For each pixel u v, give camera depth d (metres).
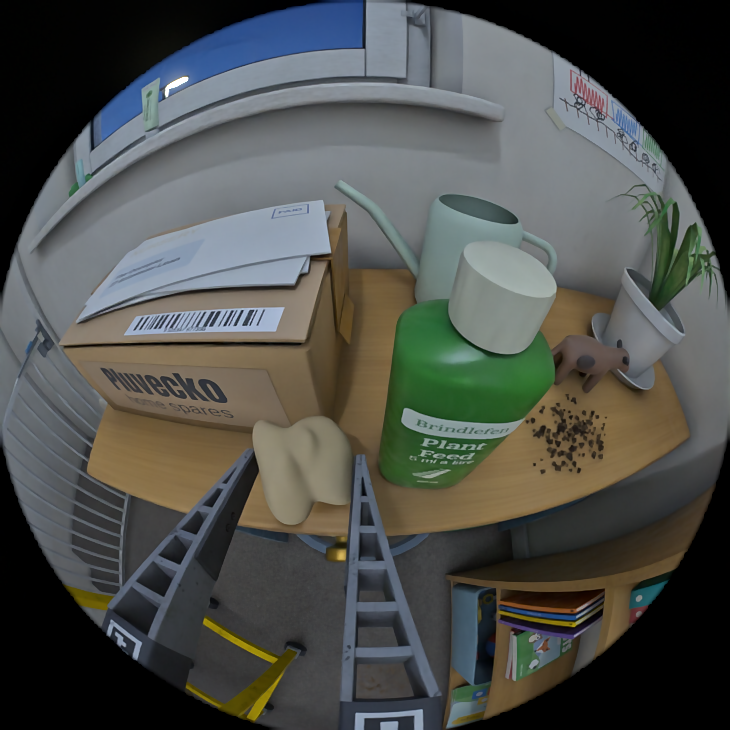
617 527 0.312
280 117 0.193
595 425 0.201
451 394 0.083
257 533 0.531
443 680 0.402
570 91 0.104
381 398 0.225
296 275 0.138
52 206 0.166
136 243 0.286
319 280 0.144
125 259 0.182
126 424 0.198
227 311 0.130
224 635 0.388
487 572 0.543
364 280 0.327
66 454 0.834
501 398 0.081
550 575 0.272
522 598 0.307
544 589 0.239
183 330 0.122
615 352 0.189
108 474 0.162
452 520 0.163
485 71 0.129
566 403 0.219
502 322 0.065
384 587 0.068
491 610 0.530
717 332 0.106
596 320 0.286
